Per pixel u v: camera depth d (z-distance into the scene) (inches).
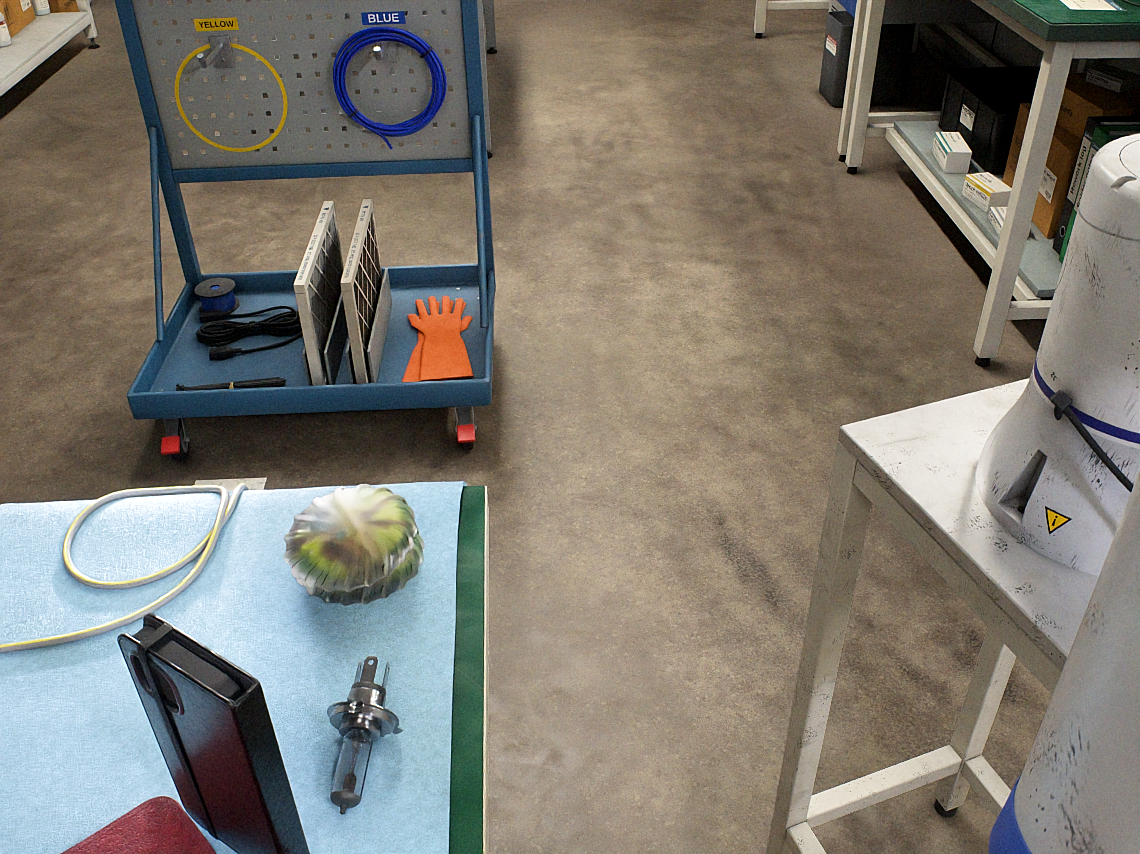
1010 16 79.25
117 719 24.98
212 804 21.21
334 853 22.09
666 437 83.80
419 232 115.43
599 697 62.59
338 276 88.93
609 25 183.34
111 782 23.54
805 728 44.99
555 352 94.53
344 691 25.64
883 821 55.42
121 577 29.05
